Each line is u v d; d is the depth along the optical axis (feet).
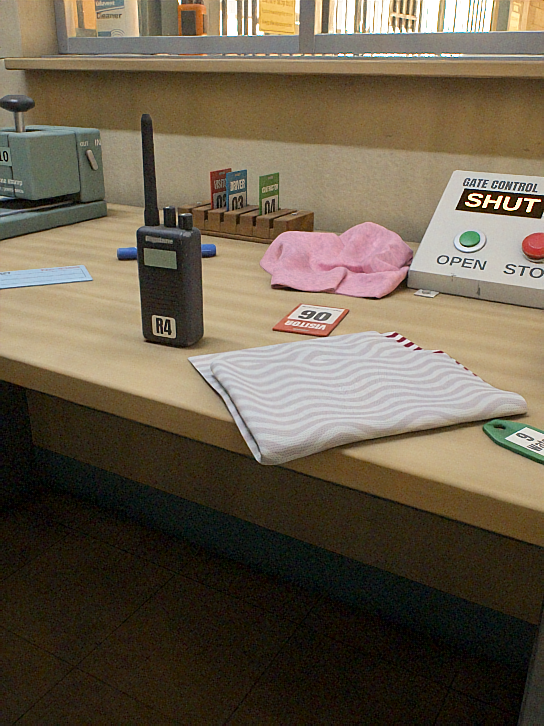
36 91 4.581
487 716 3.891
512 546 3.932
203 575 4.945
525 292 2.608
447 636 4.363
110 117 4.349
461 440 1.671
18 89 4.653
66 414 5.523
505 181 2.946
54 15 4.685
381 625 4.520
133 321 2.427
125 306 2.578
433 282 2.774
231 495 4.905
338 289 2.788
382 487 1.599
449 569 4.195
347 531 4.490
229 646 4.339
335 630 4.475
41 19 4.603
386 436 1.684
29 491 5.801
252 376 1.908
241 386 1.796
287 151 3.825
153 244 2.098
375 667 4.201
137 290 2.766
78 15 8.510
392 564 4.397
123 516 5.581
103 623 4.505
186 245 2.065
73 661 4.214
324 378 1.927
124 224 3.932
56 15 4.677
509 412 1.766
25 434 5.635
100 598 4.717
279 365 1.979
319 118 3.671
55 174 3.731
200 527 5.170
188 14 4.835
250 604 4.683
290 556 4.810
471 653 4.312
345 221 3.789
